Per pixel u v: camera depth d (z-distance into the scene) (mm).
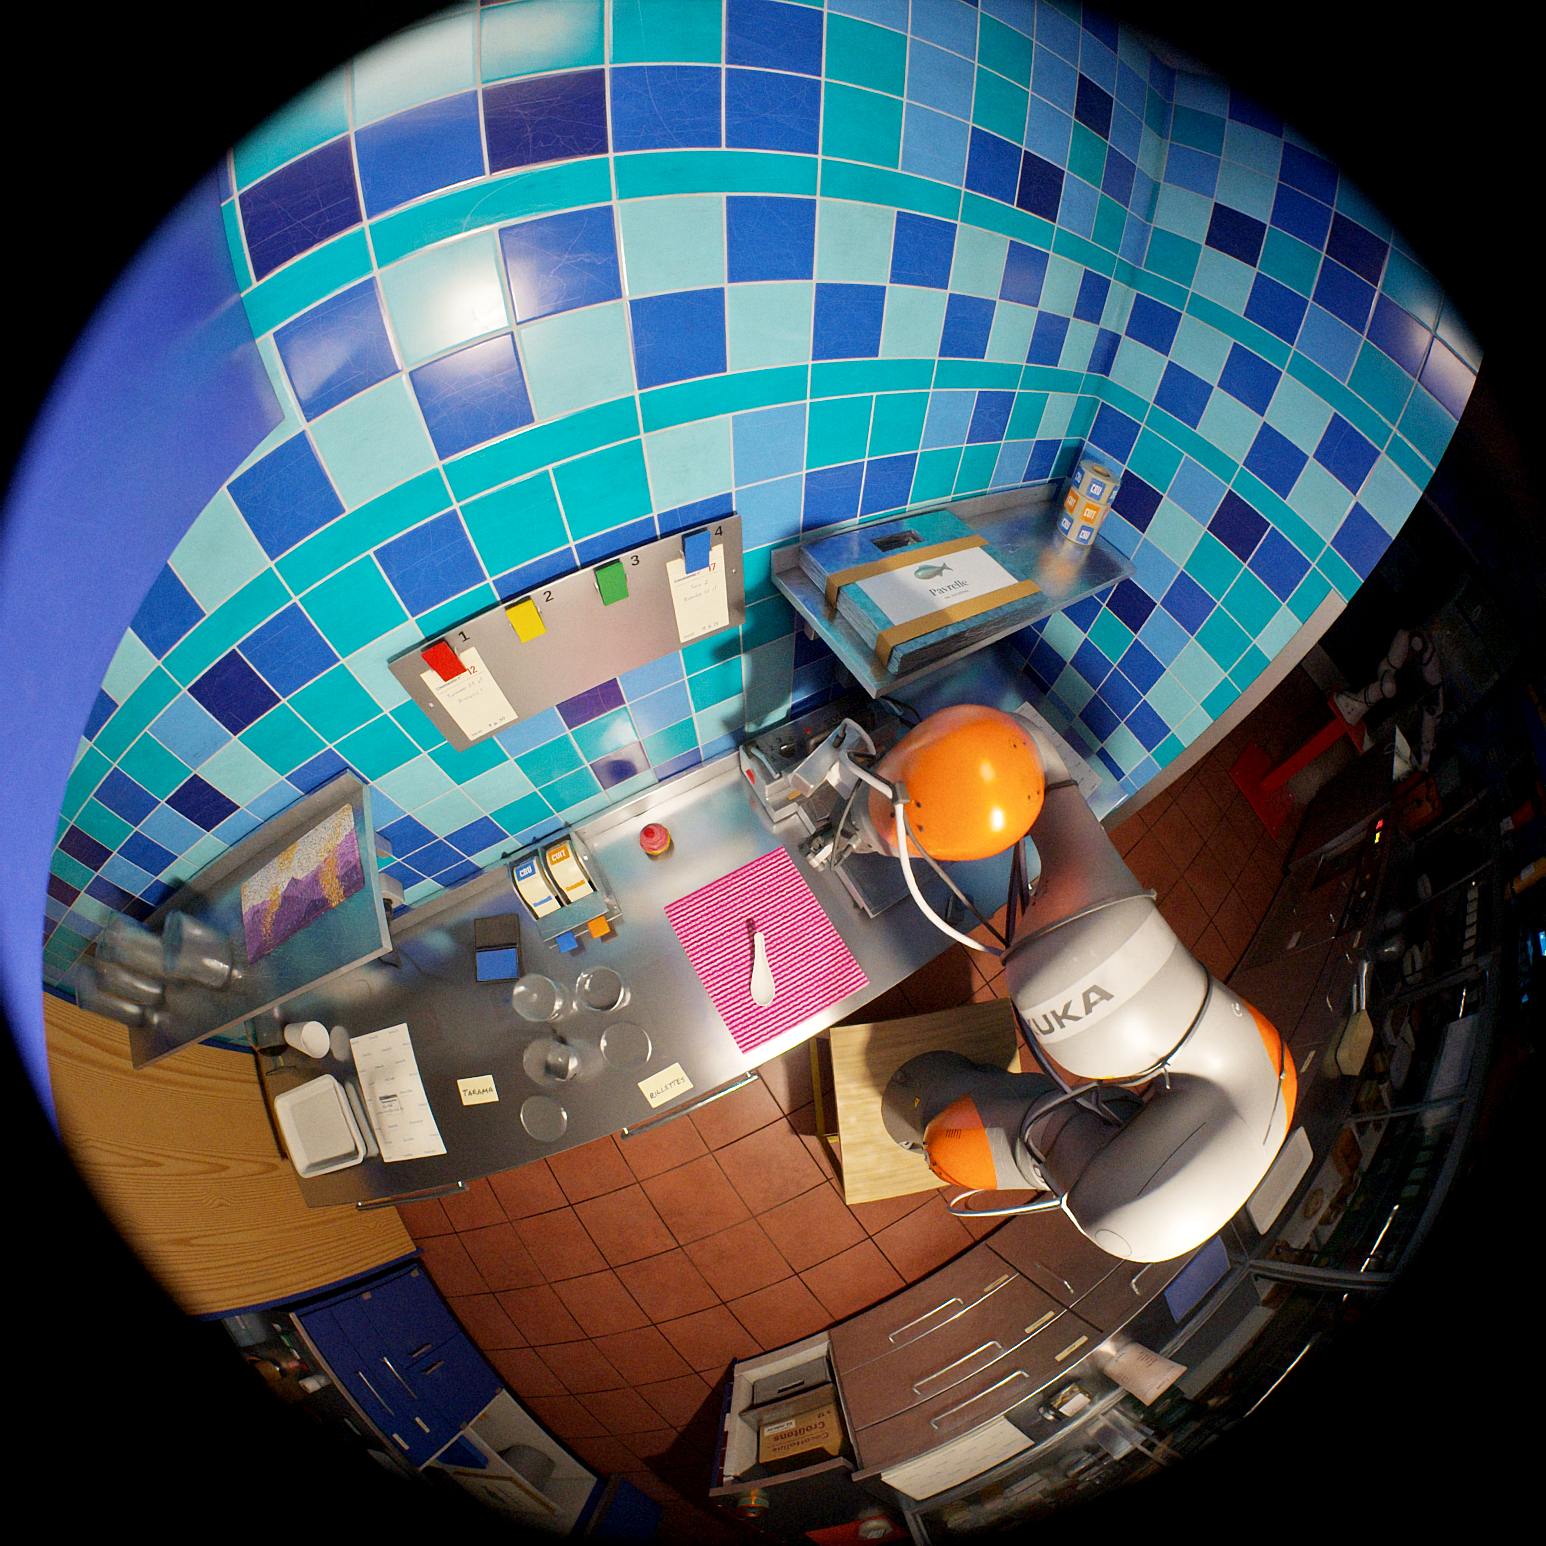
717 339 409
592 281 297
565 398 386
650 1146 1365
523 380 347
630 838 1038
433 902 884
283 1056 667
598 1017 841
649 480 518
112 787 240
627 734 869
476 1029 802
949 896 980
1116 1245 176
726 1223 1216
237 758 404
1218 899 1796
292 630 370
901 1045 934
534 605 541
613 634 648
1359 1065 518
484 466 395
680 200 257
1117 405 688
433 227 174
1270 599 592
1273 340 317
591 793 947
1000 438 724
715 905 966
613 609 615
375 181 101
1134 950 260
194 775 358
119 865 284
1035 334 546
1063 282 462
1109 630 1005
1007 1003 972
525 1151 680
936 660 647
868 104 189
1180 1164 180
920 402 595
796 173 261
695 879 996
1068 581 762
